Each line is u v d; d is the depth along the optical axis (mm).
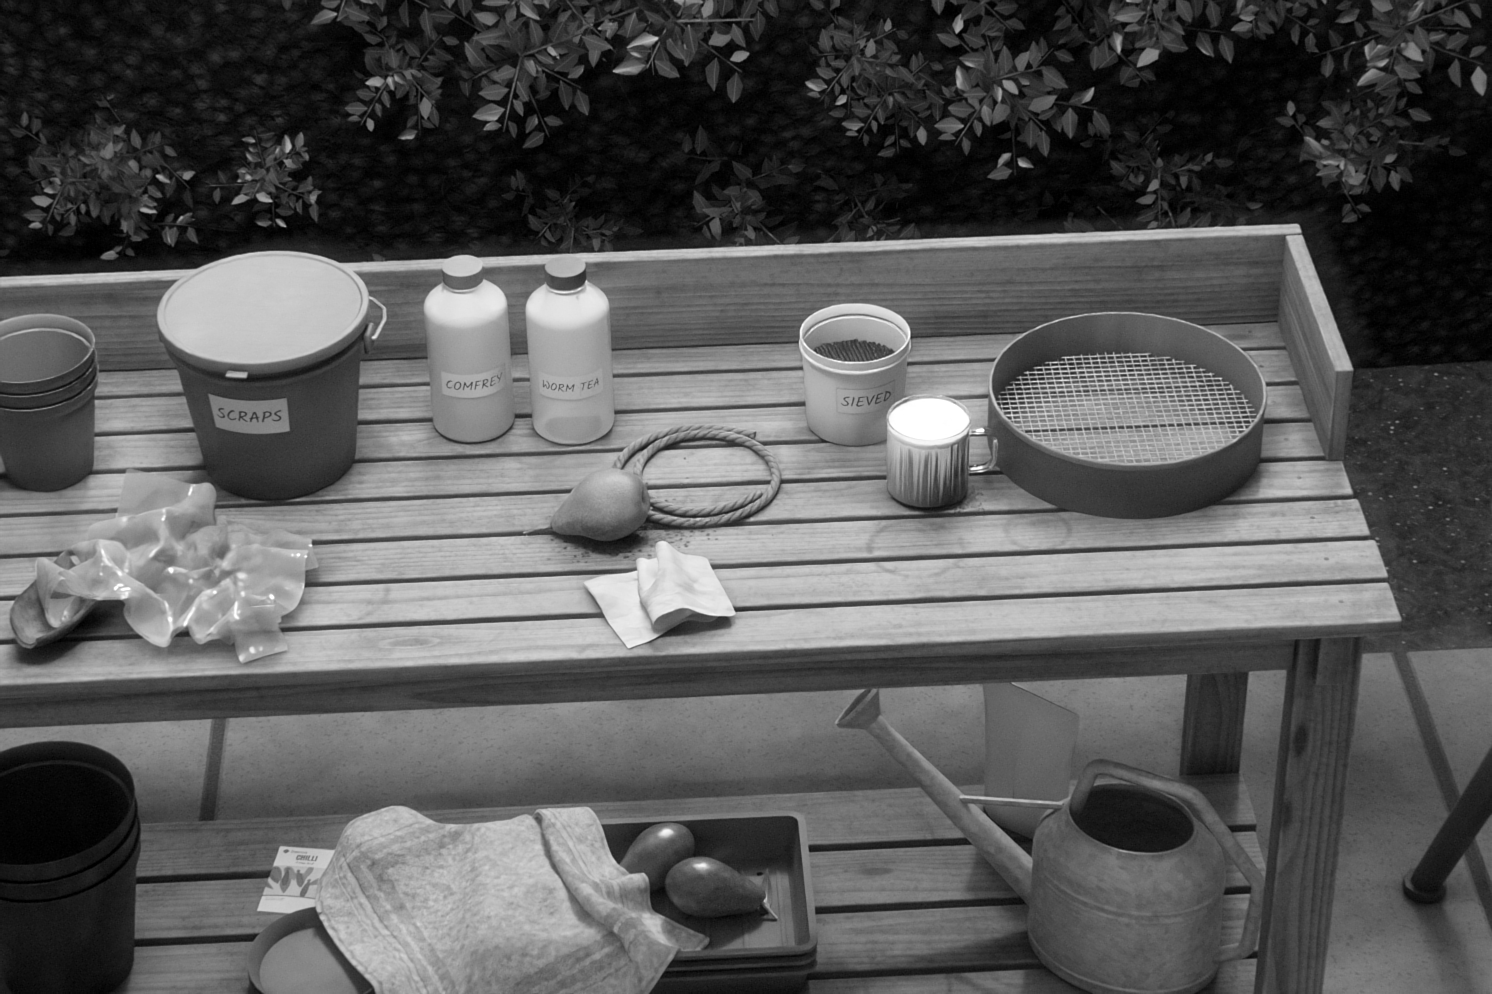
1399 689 4469
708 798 3997
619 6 4546
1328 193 4885
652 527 3413
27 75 4611
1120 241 3640
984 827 3757
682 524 3399
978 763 4355
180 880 3903
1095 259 3651
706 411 3584
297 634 3266
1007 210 4870
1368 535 3377
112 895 3639
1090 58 4498
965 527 3397
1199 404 3579
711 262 3627
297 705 3293
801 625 3264
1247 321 3709
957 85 4618
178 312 3408
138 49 4601
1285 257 3648
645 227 4847
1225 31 4693
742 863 3847
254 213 4787
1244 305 3697
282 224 4684
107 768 3713
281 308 3411
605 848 3808
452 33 4616
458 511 3436
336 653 3239
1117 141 4799
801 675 3305
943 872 3879
